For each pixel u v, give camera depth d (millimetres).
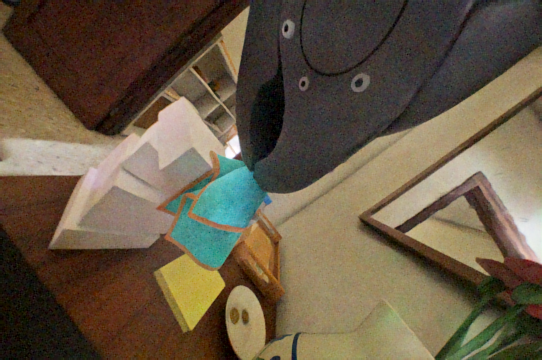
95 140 1026
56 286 116
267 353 147
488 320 148
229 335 194
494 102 506
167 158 115
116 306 139
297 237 653
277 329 313
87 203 134
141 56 921
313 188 947
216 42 1119
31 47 896
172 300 179
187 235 145
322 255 437
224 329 217
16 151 637
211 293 223
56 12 860
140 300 158
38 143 727
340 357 121
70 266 129
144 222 165
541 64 500
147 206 138
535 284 83
